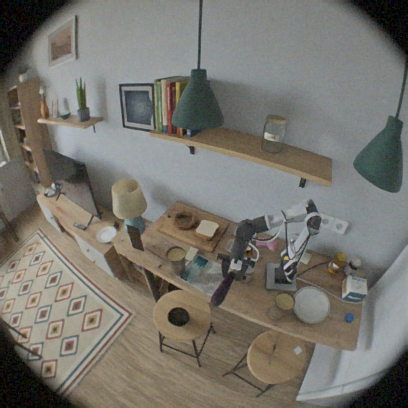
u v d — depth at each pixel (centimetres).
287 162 76.0
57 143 199.0
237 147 83.5
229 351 144.8
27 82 144.1
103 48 102.8
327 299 86.4
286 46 65.7
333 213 95.7
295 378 120.8
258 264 106.8
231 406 105.8
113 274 174.5
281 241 119.2
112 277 193.8
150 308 172.7
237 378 125.6
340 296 88.8
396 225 78.4
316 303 86.7
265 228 75.4
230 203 125.1
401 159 38.5
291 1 51.9
